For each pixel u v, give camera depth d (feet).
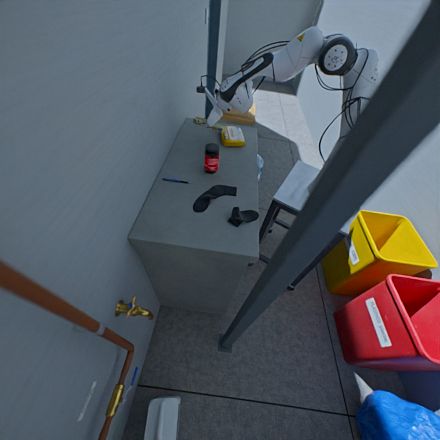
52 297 1.091
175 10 2.820
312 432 3.554
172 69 3.043
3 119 0.917
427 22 0.501
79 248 1.550
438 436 2.723
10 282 0.854
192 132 4.007
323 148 9.068
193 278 3.201
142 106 2.245
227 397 3.712
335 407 3.798
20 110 0.982
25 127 1.016
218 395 3.716
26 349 1.221
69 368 1.655
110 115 1.688
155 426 2.869
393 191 5.008
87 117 1.427
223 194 2.950
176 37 3.013
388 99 0.589
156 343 4.117
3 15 0.847
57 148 1.217
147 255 2.768
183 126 4.122
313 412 3.718
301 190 3.713
